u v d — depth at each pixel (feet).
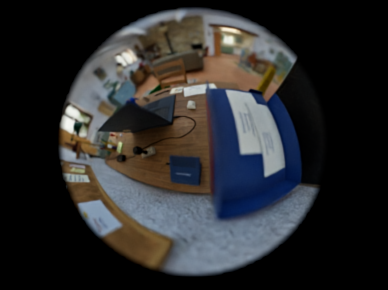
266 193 0.259
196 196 0.762
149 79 7.752
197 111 1.085
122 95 4.851
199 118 1.043
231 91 0.601
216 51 7.808
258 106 0.499
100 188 0.229
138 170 0.968
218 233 0.185
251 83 4.312
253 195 0.312
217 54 8.592
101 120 3.451
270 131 0.417
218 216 0.202
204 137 0.950
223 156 0.456
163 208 0.452
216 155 0.333
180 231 0.217
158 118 0.736
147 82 7.399
